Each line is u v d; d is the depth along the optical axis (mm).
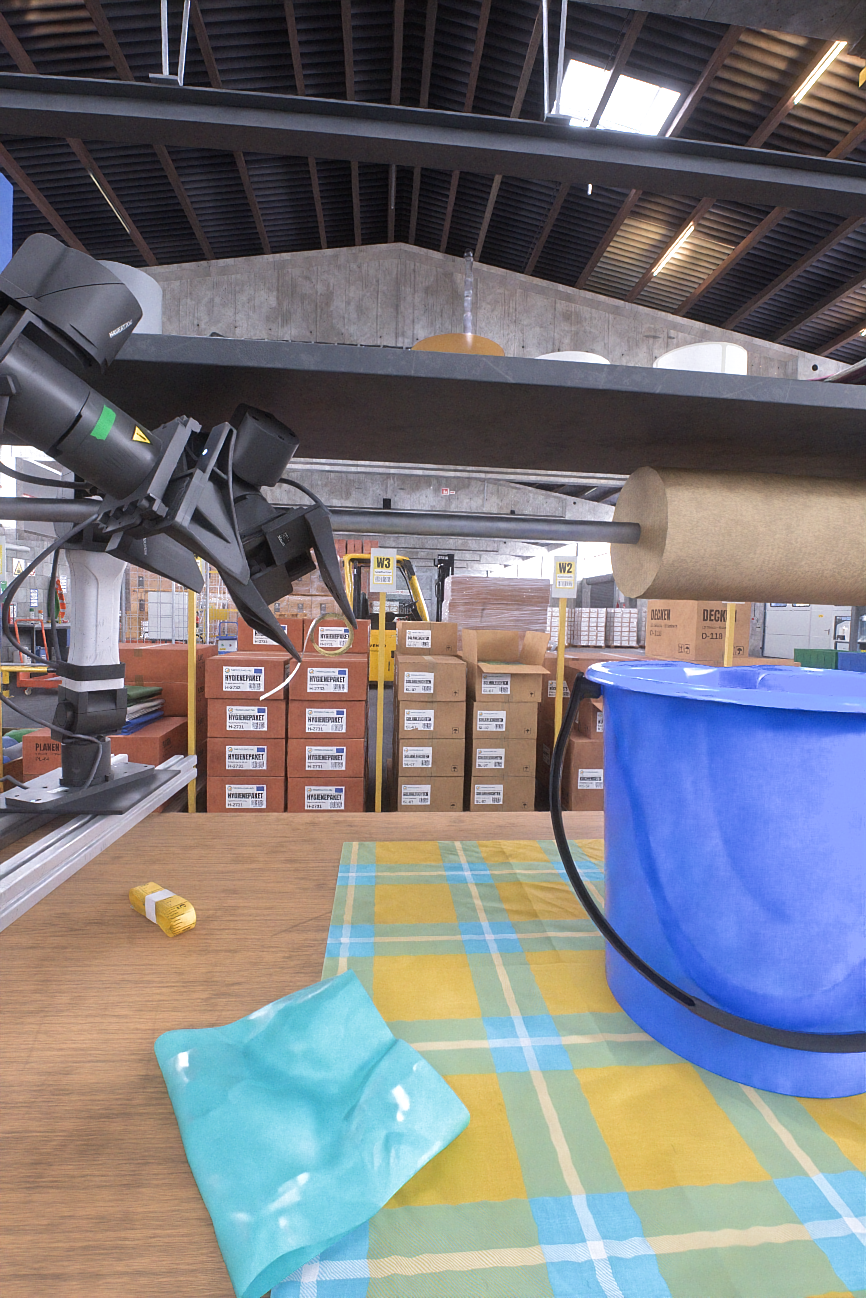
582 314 13293
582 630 23395
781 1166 315
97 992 449
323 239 12204
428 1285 254
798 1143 329
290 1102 340
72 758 786
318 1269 259
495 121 1710
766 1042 346
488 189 10951
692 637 3657
